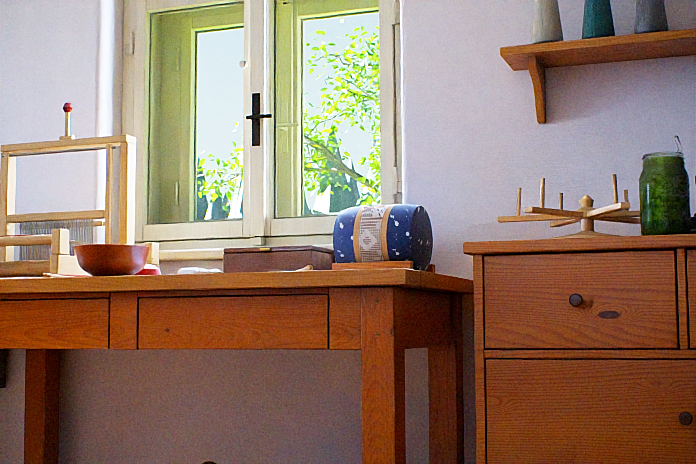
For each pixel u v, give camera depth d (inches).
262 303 83.63
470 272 101.13
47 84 120.19
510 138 100.90
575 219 89.29
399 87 109.80
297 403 106.15
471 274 101.08
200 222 116.15
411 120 104.54
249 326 83.85
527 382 81.54
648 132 96.45
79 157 117.80
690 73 95.59
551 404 80.76
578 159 98.47
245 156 114.76
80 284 87.62
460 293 98.42
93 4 118.95
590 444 79.48
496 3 102.53
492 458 81.97
